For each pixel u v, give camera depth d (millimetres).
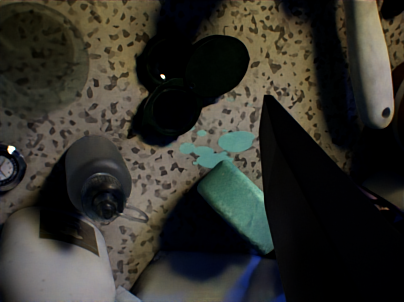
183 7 337
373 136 412
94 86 334
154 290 383
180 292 385
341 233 66
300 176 75
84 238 319
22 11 308
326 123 395
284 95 377
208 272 387
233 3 346
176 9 336
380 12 382
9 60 313
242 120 373
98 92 335
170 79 337
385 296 58
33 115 327
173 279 382
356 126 405
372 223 67
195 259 384
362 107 366
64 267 276
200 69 337
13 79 317
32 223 314
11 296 256
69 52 323
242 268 398
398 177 404
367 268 61
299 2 360
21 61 316
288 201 80
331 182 74
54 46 319
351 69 359
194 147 367
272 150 86
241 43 341
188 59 334
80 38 322
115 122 345
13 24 308
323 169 77
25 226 310
